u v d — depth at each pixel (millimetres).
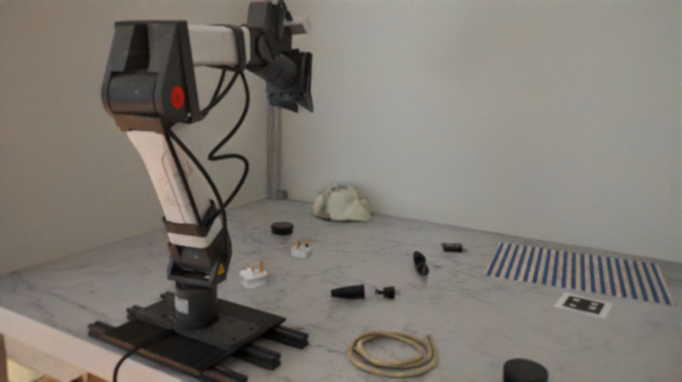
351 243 1380
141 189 1390
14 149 1104
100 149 1274
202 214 799
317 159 1761
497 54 1430
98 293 1035
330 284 1110
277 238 1404
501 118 1451
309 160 1777
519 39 1397
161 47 669
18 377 1917
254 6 945
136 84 670
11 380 1995
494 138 1469
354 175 1702
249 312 910
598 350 870
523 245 1402
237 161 1693
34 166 1144
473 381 772
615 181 1339
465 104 1493
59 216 1206
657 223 1308
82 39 1200
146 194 1406
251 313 906
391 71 1585
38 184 1156
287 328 871
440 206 1577
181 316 829
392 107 1602
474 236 1469
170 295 984
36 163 1147
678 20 1223
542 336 912
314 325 929
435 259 1277
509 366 771
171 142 686
